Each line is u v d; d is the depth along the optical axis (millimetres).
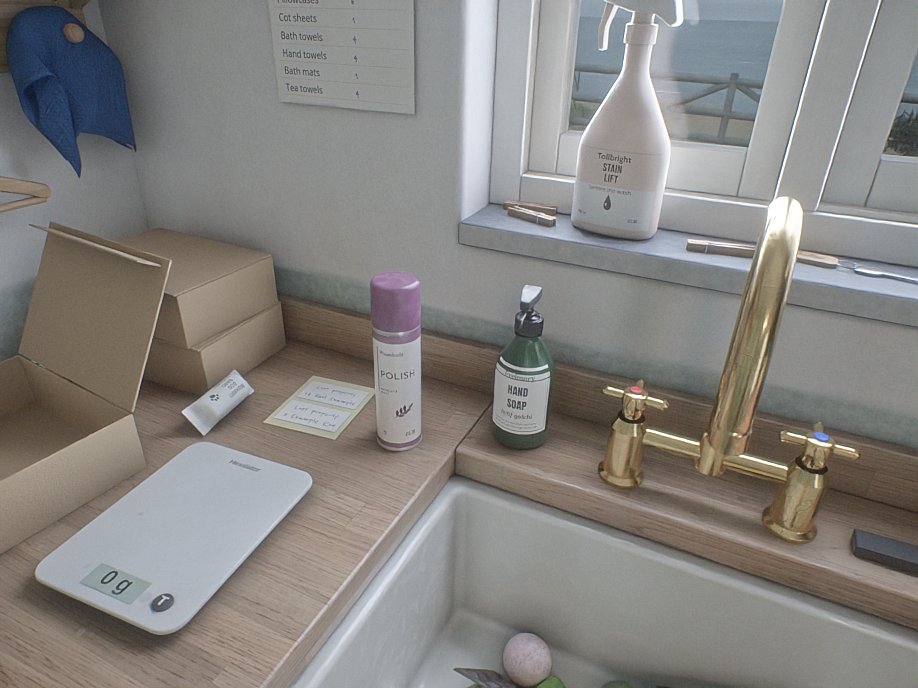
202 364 817
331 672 554
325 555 606
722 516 666
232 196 950
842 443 680
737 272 656
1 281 871
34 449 733
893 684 605
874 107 644
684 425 755
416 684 756
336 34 752
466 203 792
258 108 858
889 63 624
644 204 704
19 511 602
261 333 916
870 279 636
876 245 675
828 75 631
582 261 727
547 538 728
